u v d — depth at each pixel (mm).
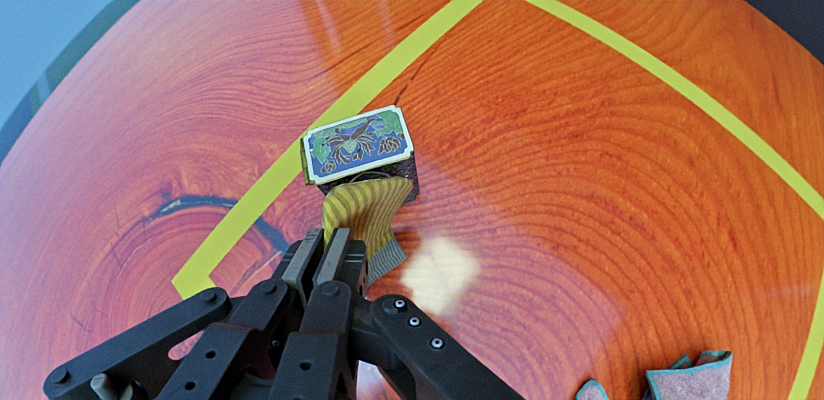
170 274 264
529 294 236
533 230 251
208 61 350
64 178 320
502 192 264
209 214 280
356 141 199
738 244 227
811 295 198
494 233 253
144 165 308
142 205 291
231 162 296
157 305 255
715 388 159
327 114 303
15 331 254
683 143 264
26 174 336
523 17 328
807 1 251
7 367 239
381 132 200
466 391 61
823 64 285
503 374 218
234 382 63
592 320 224
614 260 237
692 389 165
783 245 219
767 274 213
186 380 56
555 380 213
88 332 250
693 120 271
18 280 278
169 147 312
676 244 235
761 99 273
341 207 132
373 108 301
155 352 70
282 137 300
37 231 298
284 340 94
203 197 287
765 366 187
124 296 260
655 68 294
